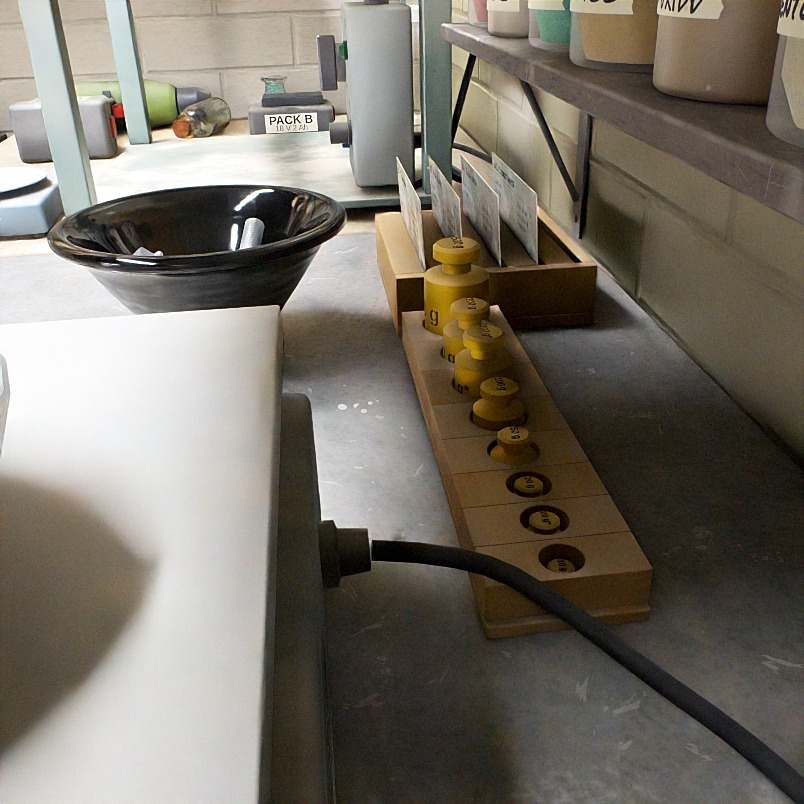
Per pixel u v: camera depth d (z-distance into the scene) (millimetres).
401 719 259
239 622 148
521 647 285
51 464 197
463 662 280
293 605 203
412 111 719
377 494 369
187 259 392
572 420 423
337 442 410
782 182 193
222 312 280
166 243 511
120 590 156
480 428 375
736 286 431
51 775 121
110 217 489
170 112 1190
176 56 1215
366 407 441
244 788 118
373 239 705
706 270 463
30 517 178
